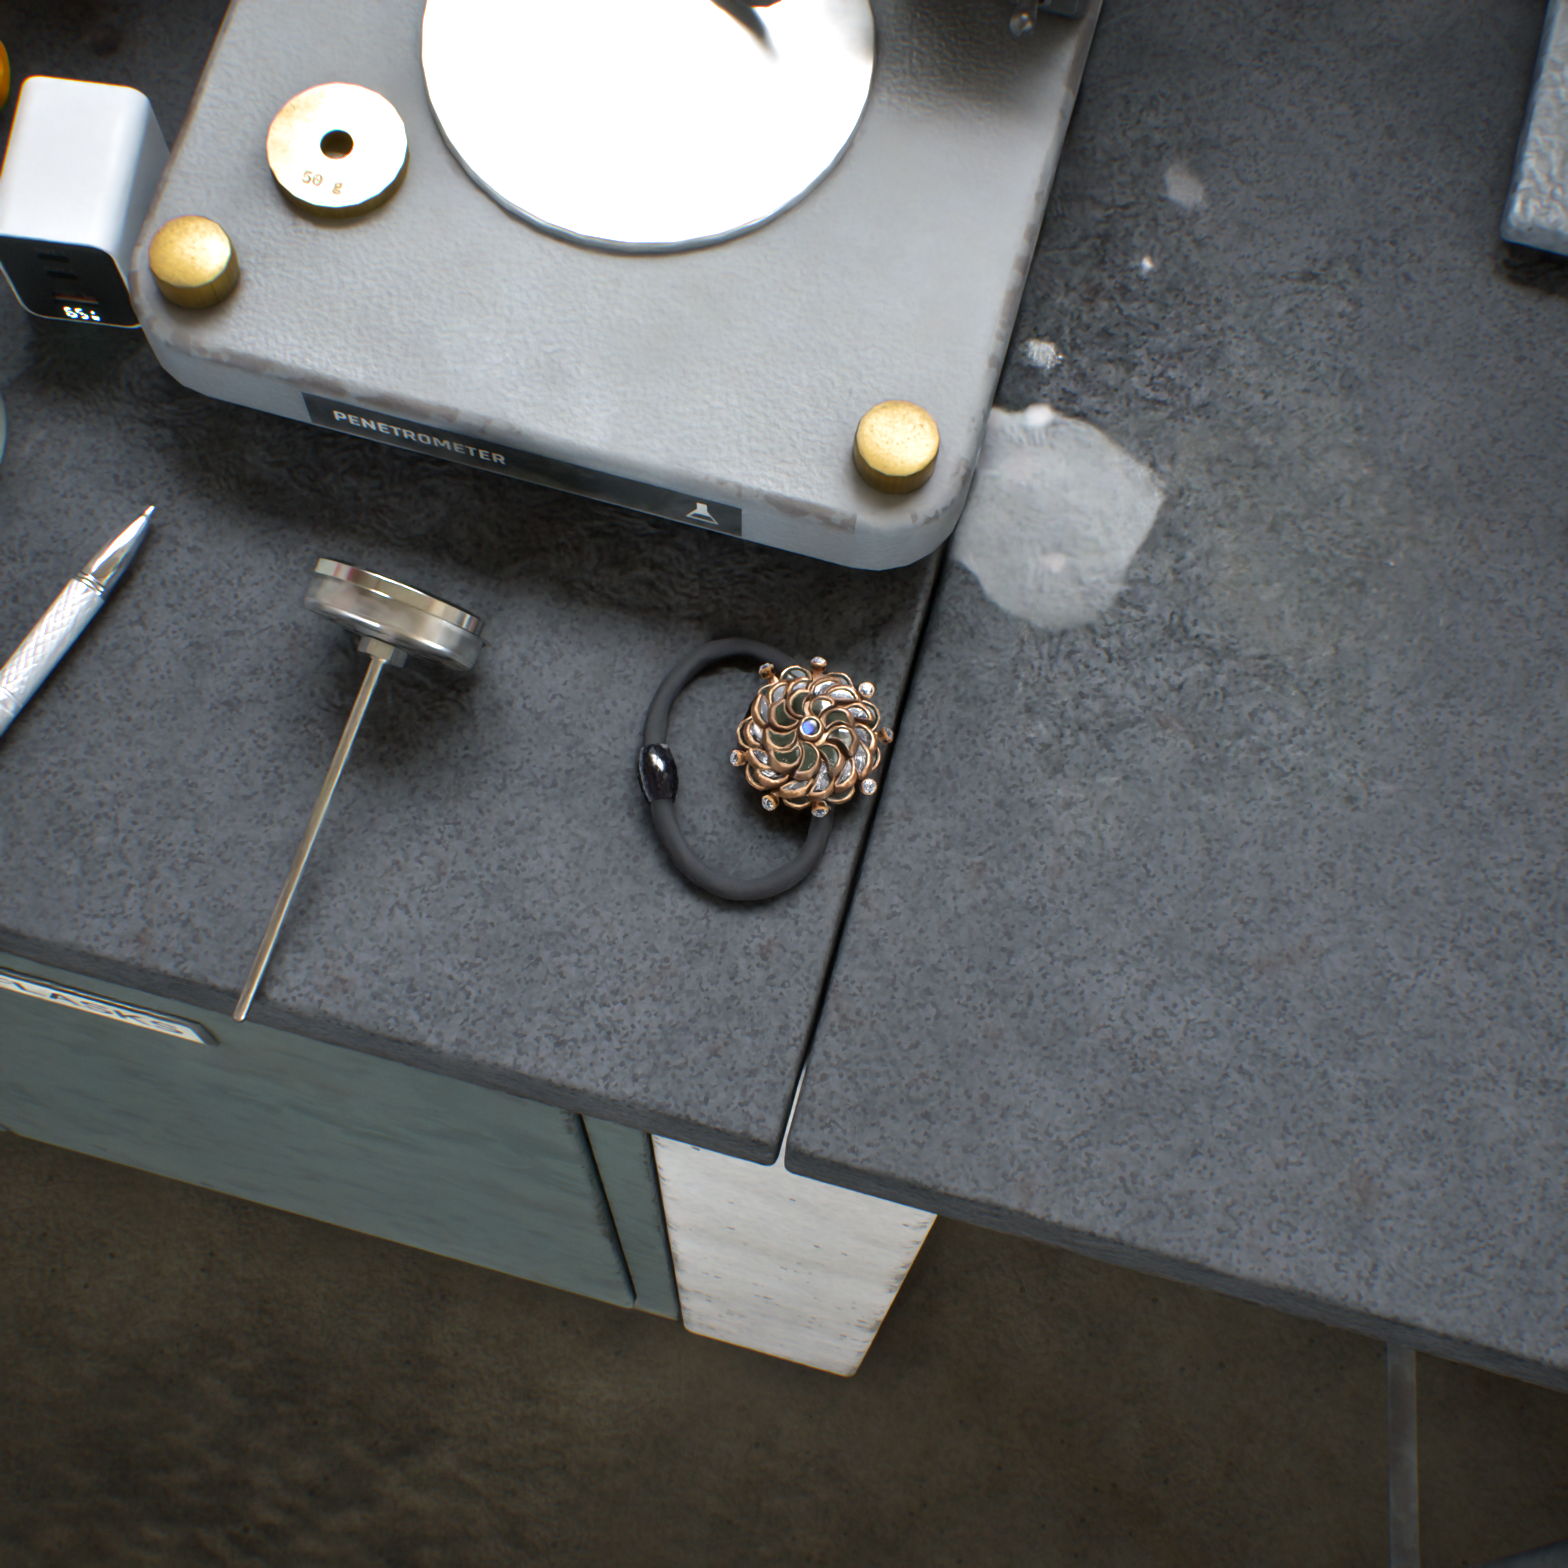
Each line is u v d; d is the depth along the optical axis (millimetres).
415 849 668
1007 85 688
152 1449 1451
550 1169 980
